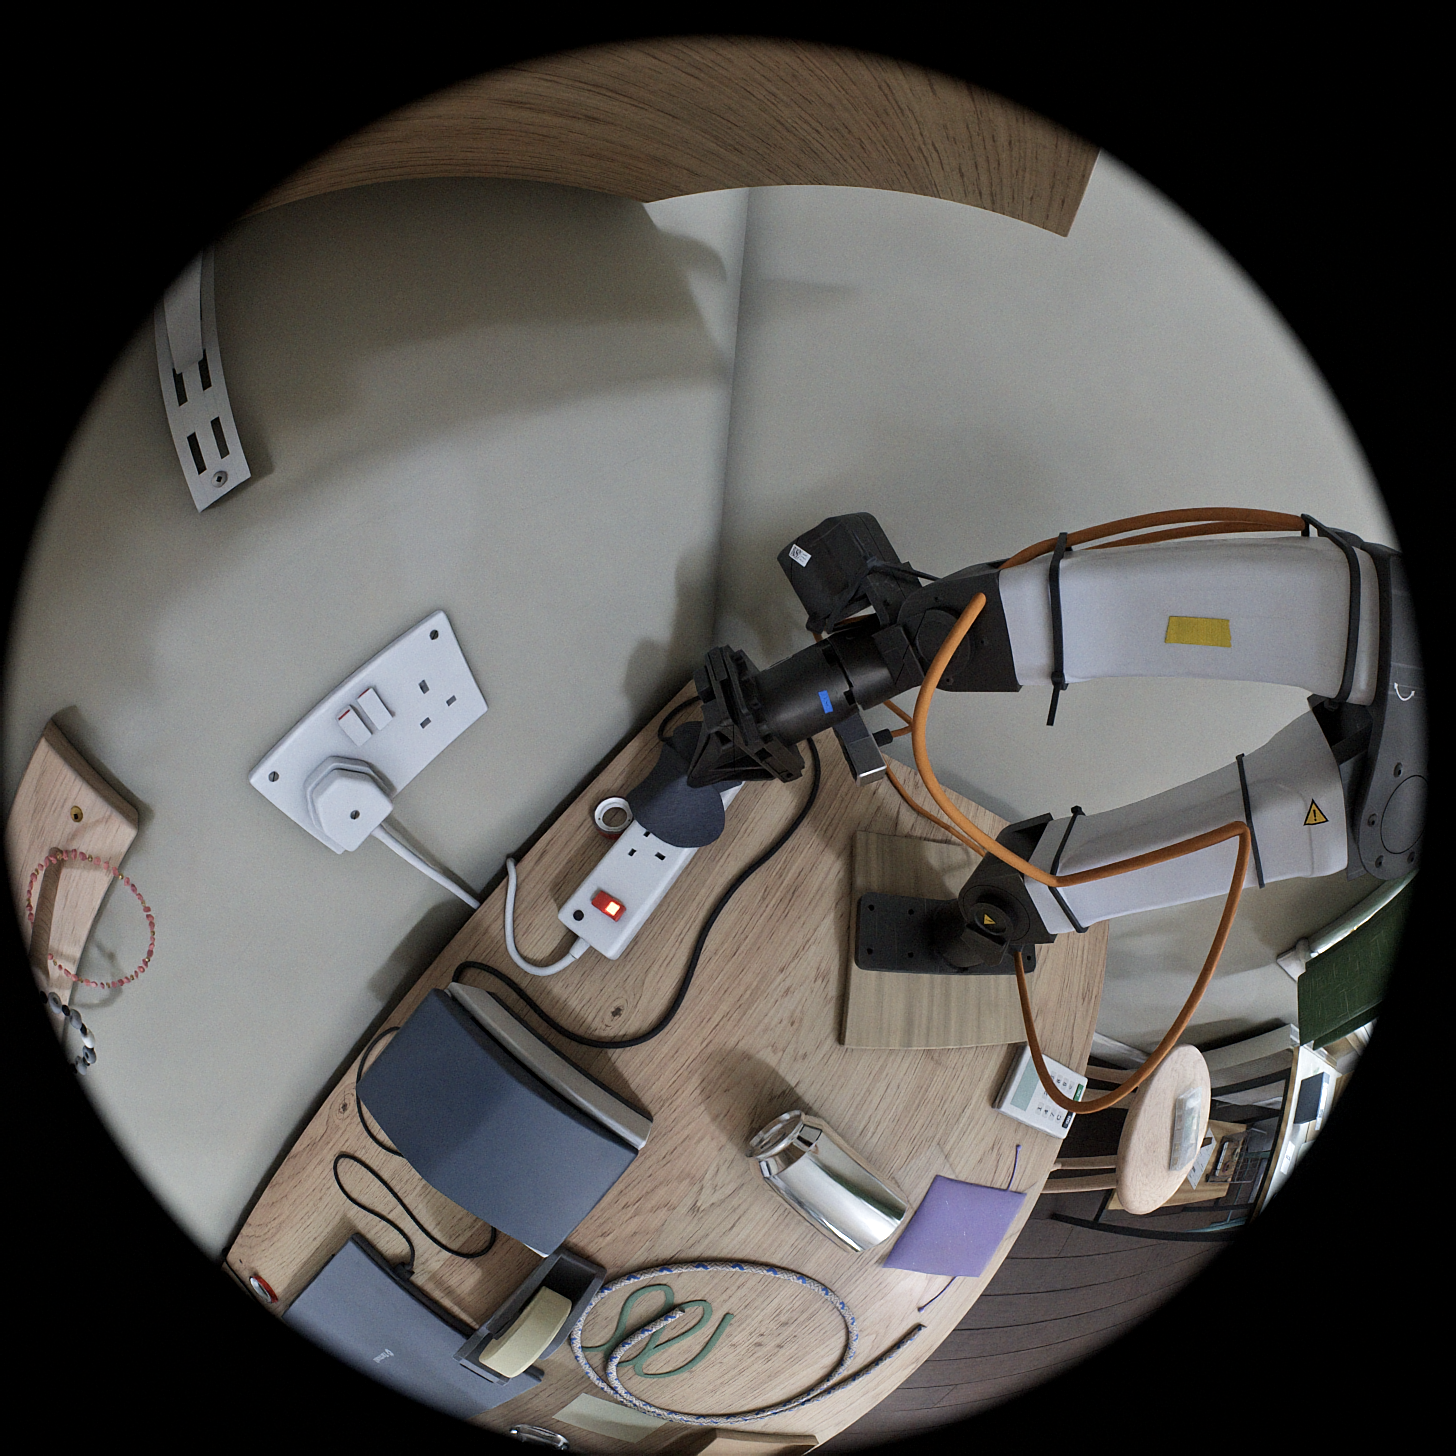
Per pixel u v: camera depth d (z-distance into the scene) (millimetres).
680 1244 165
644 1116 224
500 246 83
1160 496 156
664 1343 88
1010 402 192
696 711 484
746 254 188
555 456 210
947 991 292
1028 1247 348
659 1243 165
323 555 123
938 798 175
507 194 56
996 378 184
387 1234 109
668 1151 219
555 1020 277
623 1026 280
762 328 244
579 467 231
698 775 333
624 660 403
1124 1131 217
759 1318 112
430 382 117
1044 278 96
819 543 228
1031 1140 197
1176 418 104
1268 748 73
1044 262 84
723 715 245
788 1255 158
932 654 186
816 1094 251
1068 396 159
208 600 78
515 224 76
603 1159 160
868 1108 241
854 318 204
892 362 220
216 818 107
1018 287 115
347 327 64
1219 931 71
